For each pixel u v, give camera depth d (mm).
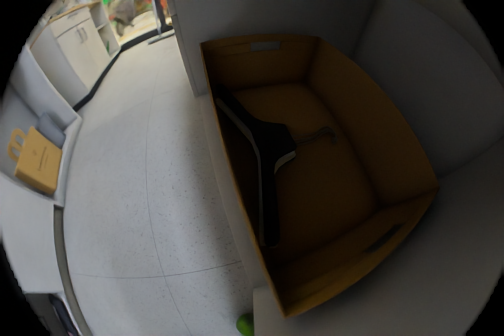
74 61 319
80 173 434
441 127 213
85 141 509
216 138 396
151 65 767
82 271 254
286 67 428
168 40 982
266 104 446
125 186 435
